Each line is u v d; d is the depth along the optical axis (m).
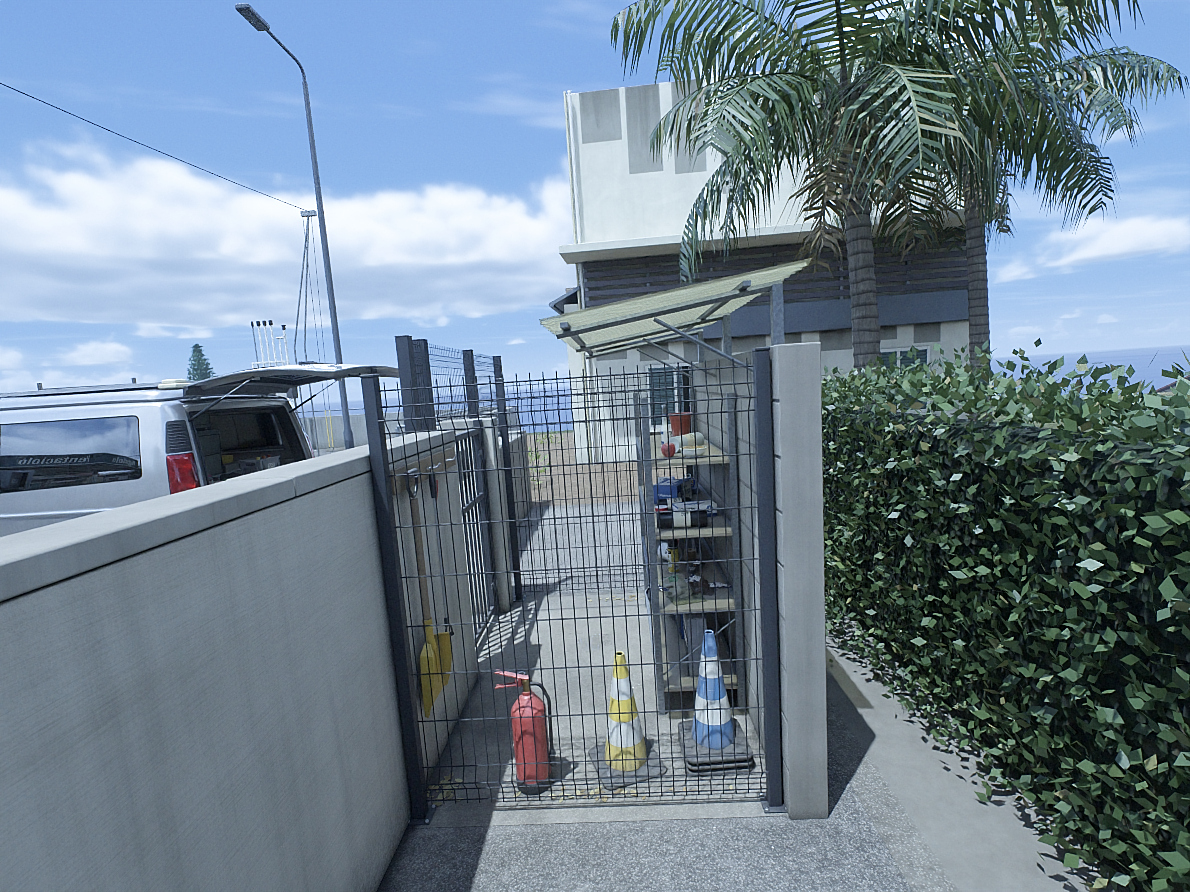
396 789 2.127
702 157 10.823
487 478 4.131
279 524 1.511
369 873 1.881
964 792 2.199
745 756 2.372
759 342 11.163
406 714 2.177
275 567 1.483
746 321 10.979
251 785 1.341
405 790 2.207
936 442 2.621
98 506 3.920
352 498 1.924
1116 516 1.674
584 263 11.102
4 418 3.980
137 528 1.066
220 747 1.249
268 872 1.382
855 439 3.508
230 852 1.260
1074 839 1.954
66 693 0.919
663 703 2.818
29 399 4.090
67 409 3.977
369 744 1.937
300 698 1.557
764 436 1.992
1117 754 1.722
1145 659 1.608
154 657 1.092
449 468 3.018
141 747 1.051
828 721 2.697
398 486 2.266
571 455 13.551
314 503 1.687
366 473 2.043
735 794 2.258
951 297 10.598
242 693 1.329
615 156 10.959
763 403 1.978
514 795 2.329
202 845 1.181
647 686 3.098
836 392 3.238
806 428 1.924
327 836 1.647
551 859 2.009
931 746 2.474
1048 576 1.886
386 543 2.091
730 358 2.130
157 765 1.084
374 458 2.051
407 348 4.086
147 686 1.072
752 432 2.332
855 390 3.121
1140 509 1.595
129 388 4.399
